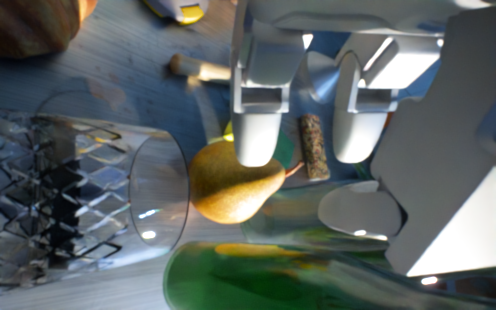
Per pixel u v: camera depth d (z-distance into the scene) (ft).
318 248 1.294
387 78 0.383
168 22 0.903
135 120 0.743
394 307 4.174
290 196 1.213
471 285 3.985
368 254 1.624
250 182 0.648
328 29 0.252
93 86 0.679
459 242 0.179
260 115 0.406
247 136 0.420
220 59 1.057
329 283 1.301
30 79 0.585
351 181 1.756
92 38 0.703
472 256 0.194
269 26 0.323
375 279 1.710
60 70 0.632
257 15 0.247
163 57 0.857
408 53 0.341
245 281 0.913
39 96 0.590
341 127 0.461
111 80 0.717
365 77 0.403
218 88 1.014
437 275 4.318
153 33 0.848
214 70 0.923
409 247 0.194
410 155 0.191
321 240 1.329
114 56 0.737
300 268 1.155
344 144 0.466
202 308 0.773
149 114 0.779
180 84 0.885
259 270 0.973
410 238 0.193
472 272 4.143
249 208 0.694
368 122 0.440
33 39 0.528
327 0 0.167
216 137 0.954
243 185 0.654
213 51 1.037
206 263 0.815
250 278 0.933
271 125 0.417
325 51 1.899
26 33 0.513
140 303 0.654
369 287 1.621
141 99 0.770
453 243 0.179
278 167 0.642
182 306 0.730
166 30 0.889
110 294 0.611
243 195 0.663
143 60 0.801
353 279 1.491
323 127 1.616
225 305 0.833
